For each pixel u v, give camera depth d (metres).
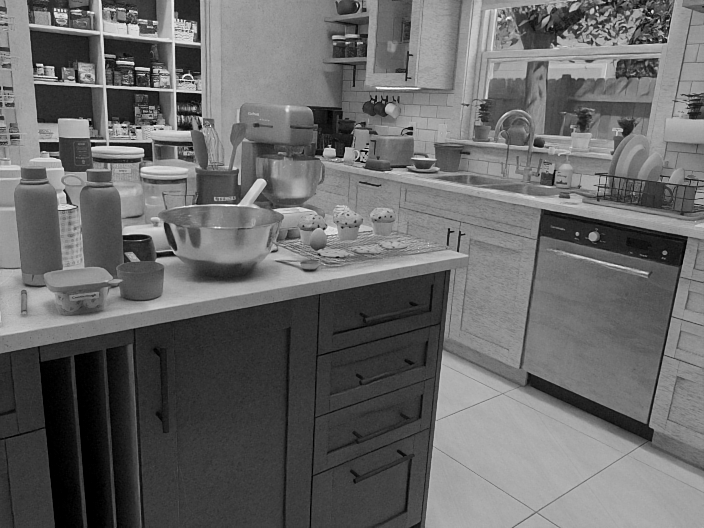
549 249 2.512
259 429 1.272
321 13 4.234
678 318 2.188
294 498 1.377
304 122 1.741
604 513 1.970
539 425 2.509
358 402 1.440
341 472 1.456
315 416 1.356
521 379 2.857
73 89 5.086
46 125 4.822
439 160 3.567
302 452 1.357
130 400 1.105
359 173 3.479
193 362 1.132
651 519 1.952
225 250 1.148
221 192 1.674
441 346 1.583
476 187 2.900
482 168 3.551
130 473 1.168
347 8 4.092
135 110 5.353
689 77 2.599
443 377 2.912
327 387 1.357
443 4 3.452
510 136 3.342
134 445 1.122
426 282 1.484
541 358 2.682
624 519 1.945
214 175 1.655
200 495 1.217
